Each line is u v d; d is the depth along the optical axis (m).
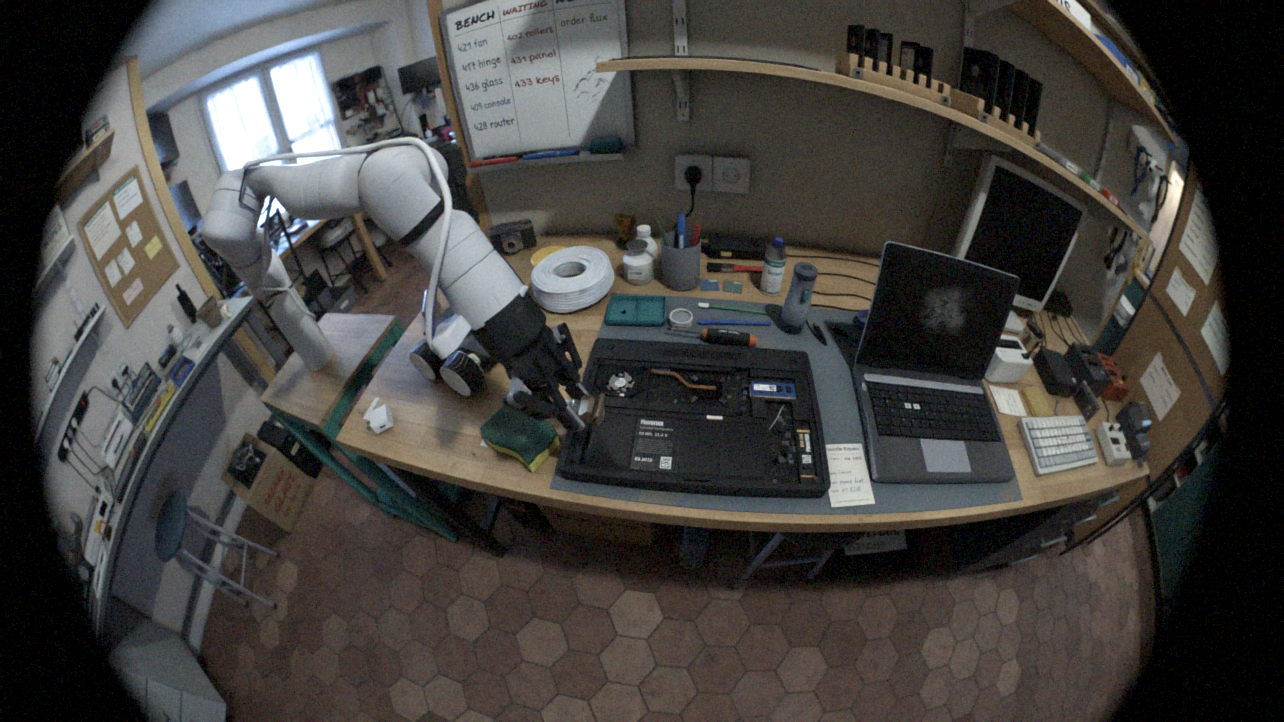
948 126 0.533
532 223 0.976
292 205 0.269
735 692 0.800
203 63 0.547
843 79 0.397
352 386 0.734
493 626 0.983
